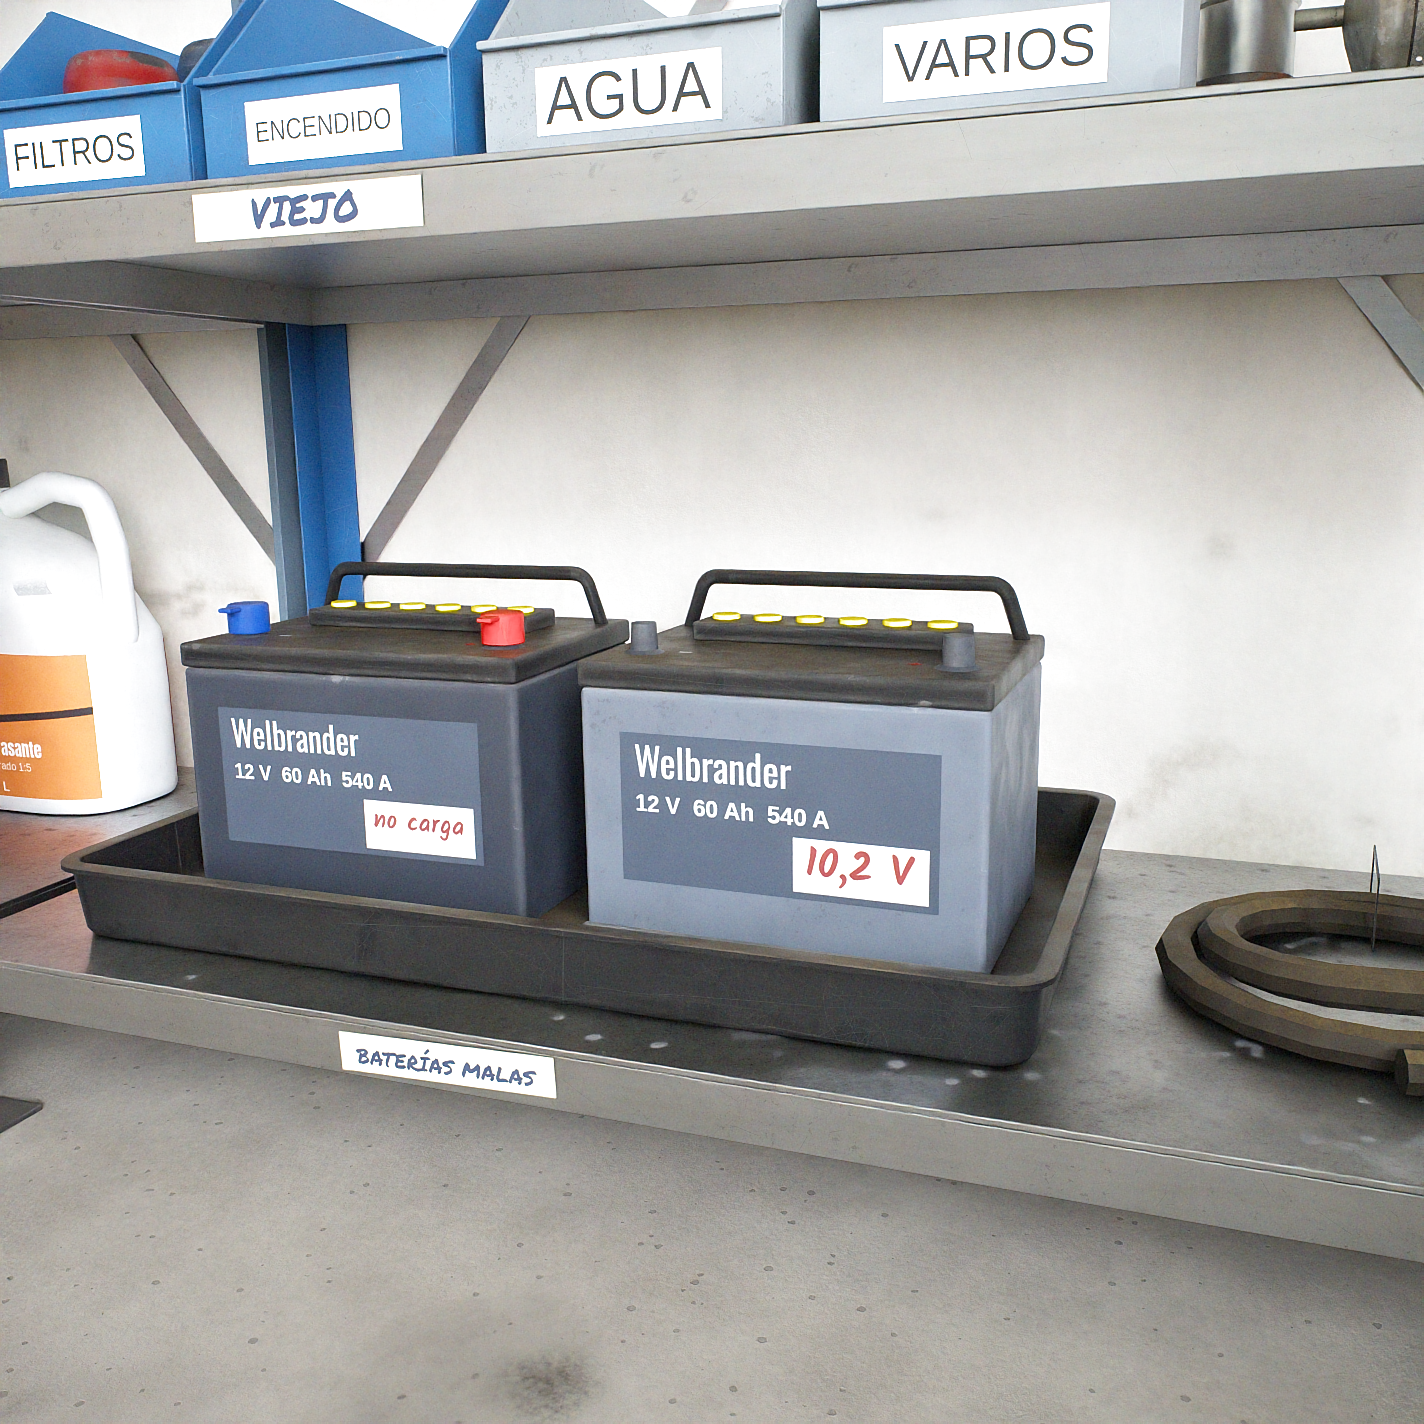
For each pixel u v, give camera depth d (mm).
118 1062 967
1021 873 856
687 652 828
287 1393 632
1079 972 792
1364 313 900
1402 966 793
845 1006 691
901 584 878
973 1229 752
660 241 899
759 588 1090
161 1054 979
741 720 779
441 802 856
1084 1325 671
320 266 1008
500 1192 795
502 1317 683
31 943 862
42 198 713
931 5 583
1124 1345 656
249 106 708
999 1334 665
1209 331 940
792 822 779
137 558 1303
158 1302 699
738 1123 675
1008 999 660
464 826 854
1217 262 914
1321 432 928
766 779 780
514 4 679
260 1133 866
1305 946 825
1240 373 938
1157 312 949
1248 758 985
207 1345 666
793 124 572
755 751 779
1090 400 976
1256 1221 594
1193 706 992
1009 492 1008
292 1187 804
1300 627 956
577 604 1150
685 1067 682
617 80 637
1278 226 873
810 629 846
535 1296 700
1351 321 909
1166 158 525
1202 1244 735
